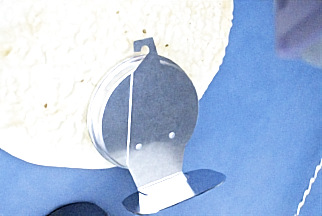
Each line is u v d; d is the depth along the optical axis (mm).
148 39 233
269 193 363
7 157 234
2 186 238
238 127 316
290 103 336
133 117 243
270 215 374
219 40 276
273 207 372
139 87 239
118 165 257
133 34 244
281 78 321
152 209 229
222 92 296
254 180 347
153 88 243
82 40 229
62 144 244
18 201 246
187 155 300
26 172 242
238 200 345
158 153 258
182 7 254
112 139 241
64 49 225
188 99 259
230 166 326
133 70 235
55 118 237
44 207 256
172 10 252
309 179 385
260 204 362
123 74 234
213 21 269
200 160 308
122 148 246
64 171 255
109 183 274
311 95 346
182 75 251
